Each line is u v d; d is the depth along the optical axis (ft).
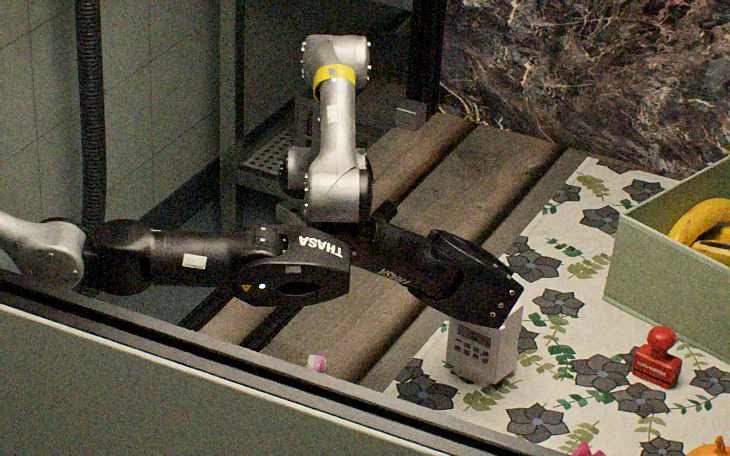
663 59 8.993
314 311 8.165
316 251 6.608
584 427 7.526
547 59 9.296
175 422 4.279
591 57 9.173
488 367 7.655
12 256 6.559
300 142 13.514
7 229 6.533
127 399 4.315
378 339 8.003
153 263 6.559
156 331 4.305
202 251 6.566
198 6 13.217
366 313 8.167
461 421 4.056
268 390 4.125
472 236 8.740
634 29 8.982
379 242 7.033
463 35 9.452
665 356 7.727
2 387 4.505
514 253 8.621
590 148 9.452
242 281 6.560
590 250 8.667
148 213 13.487
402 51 14.279
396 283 8.378
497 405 7.630
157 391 4.253
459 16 9.404
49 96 11.849
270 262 6.517
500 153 9.424
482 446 4.013
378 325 8.092
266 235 6.635
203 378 4.159
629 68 9.106
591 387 7.758
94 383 4.340
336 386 4.147
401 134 9.555
